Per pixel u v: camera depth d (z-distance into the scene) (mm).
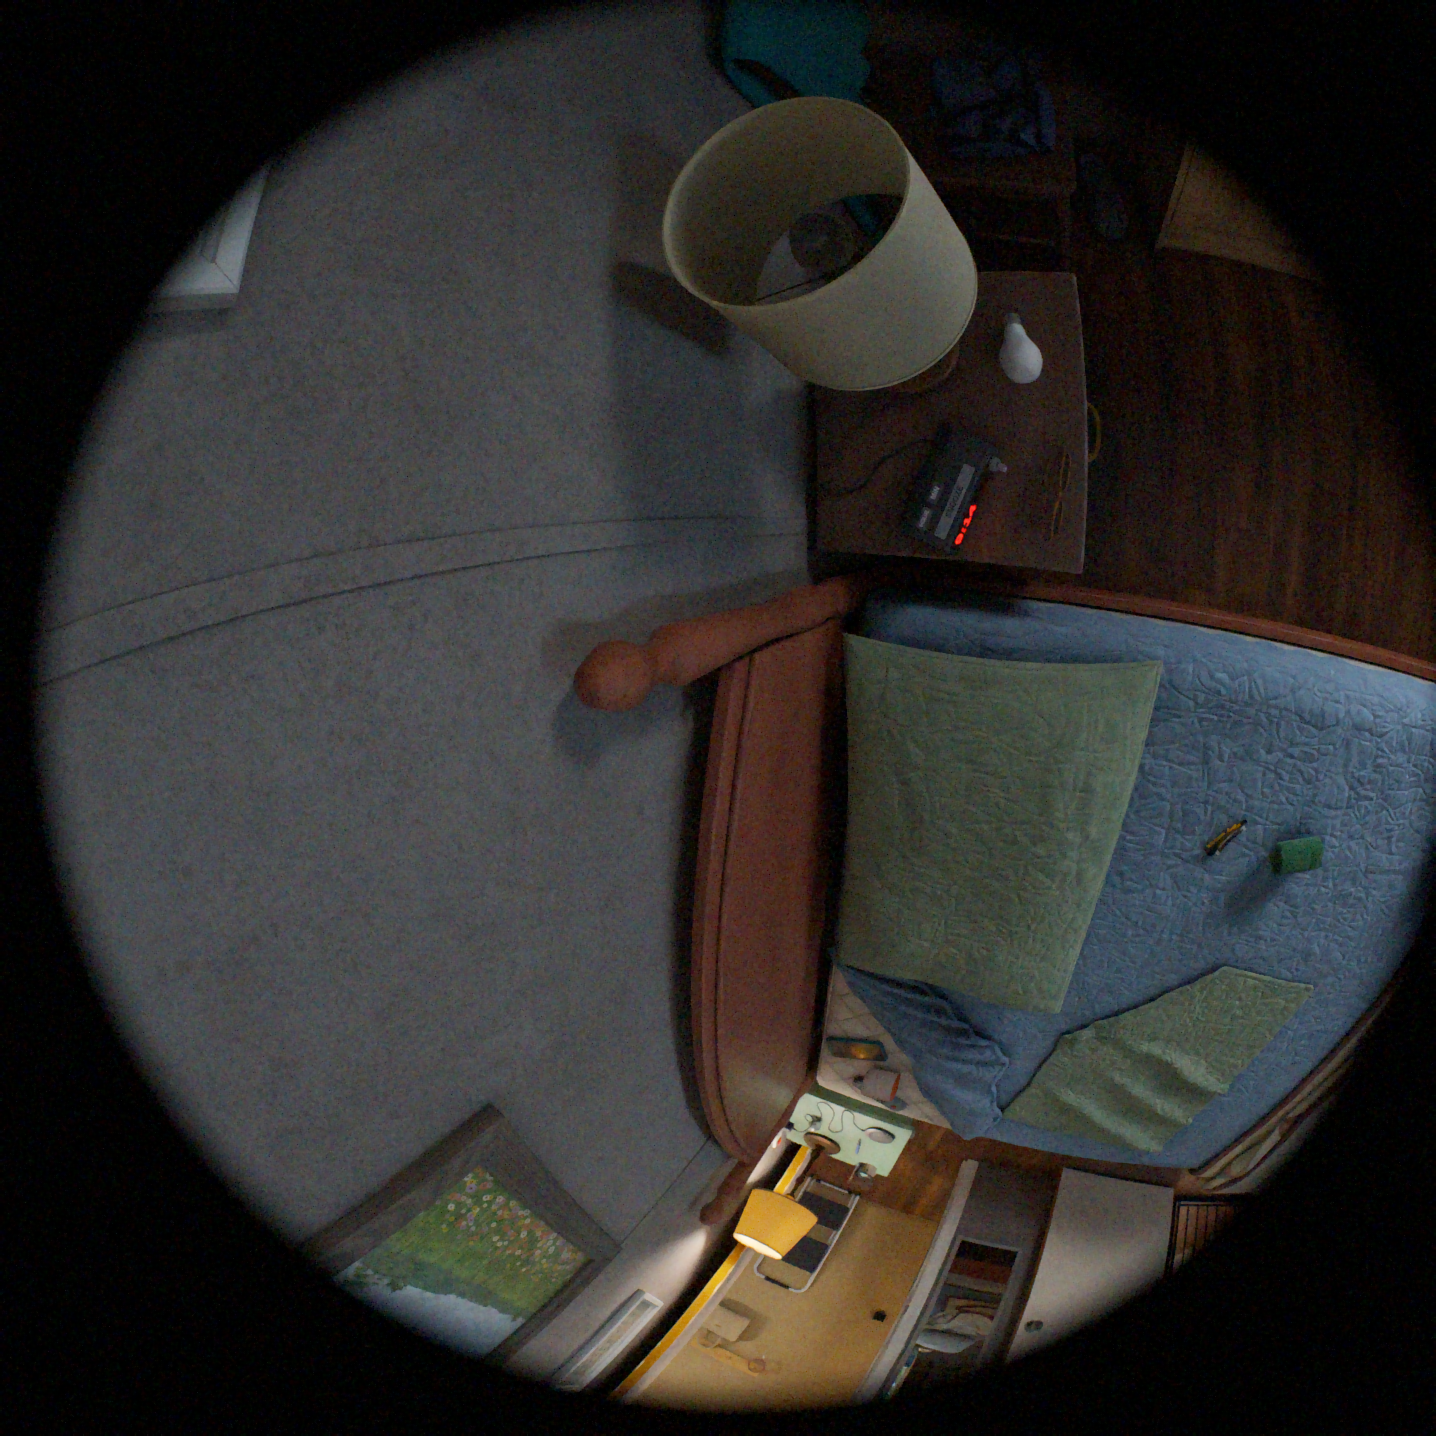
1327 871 449
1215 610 762
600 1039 528
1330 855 445
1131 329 809
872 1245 2075
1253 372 666
